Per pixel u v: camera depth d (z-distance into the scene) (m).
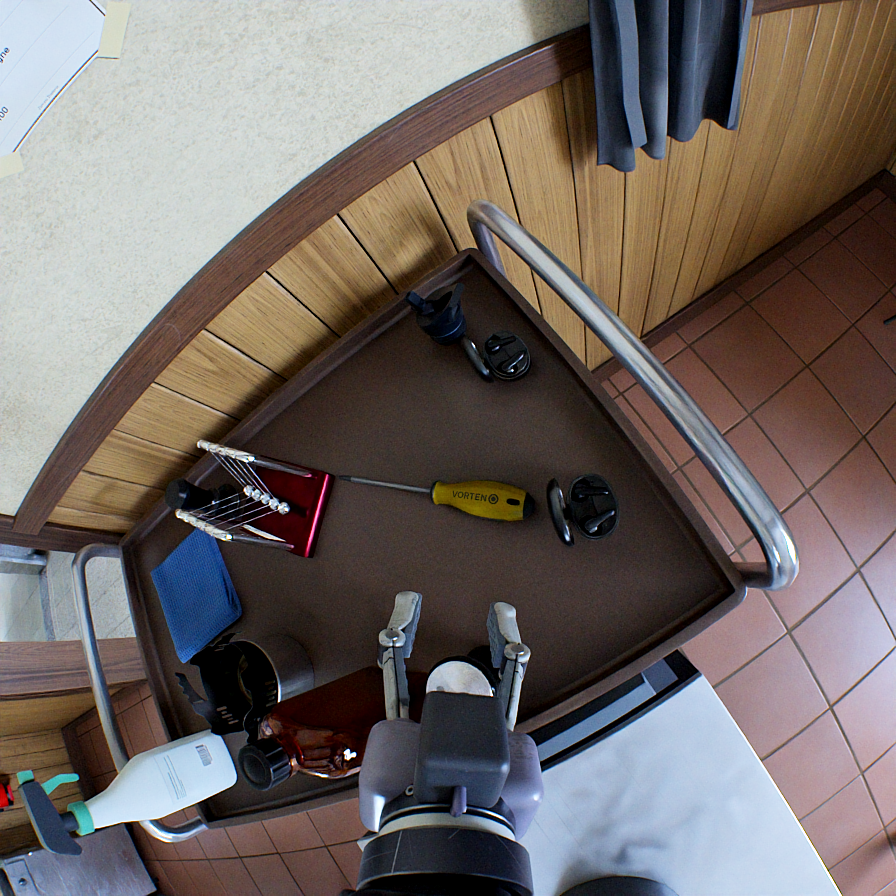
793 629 0.874
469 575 0.392
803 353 1.043
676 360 1.181
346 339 0.493
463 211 0.480
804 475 0.967
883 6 0.266
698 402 1.128
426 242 0.496
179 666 0.480
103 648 1.381
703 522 0.316
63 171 0.200
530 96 0.368
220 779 0.379
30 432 0.360
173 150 0.250
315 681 0.411
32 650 1.050
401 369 0.480
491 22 0.274
